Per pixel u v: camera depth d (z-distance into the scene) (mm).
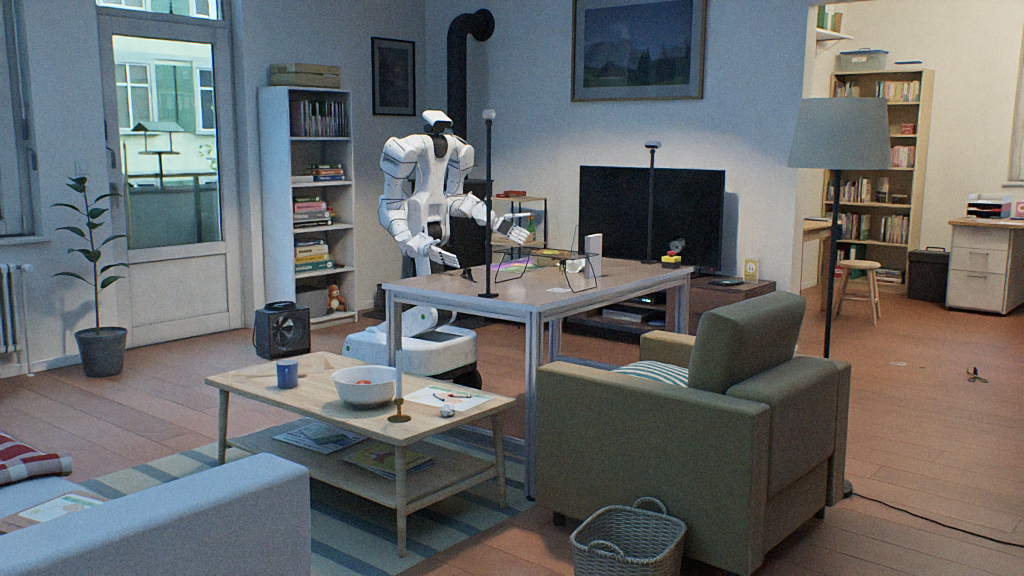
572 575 2963
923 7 8080
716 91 5920
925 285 7870
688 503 2904
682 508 2921
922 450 4173
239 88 6317
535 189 6974
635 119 6333
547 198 6910
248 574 1849
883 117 3369
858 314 7279
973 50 7871
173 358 5720
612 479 3084
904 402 4911
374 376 3434
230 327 6504
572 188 6749
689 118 6066
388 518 3372
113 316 5728
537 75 6831
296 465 1943
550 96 6777
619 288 3866
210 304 6380
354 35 6951
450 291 3685
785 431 2920
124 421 4492
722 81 5885
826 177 8504
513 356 5824
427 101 7596
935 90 8095
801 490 3140
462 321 6860
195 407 4719
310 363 3863
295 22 6528
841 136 3336
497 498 3561
